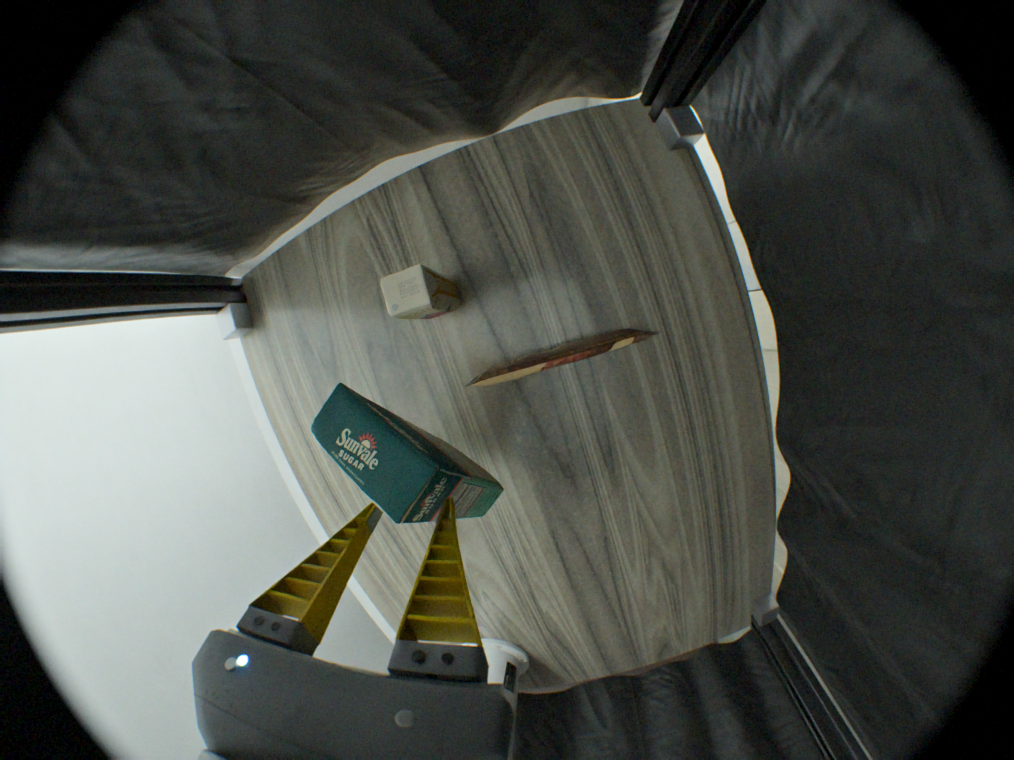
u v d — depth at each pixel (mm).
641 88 269
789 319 293
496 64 199
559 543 403
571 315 344
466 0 120
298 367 379
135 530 340
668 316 336
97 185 91
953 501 97
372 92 190
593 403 362
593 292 337
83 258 127
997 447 67
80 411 283
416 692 70
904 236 108
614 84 256
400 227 335
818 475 277
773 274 283
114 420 359
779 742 212
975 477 82
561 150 306
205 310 308
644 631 434
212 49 79
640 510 386
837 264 186
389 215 333
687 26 145
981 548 67
